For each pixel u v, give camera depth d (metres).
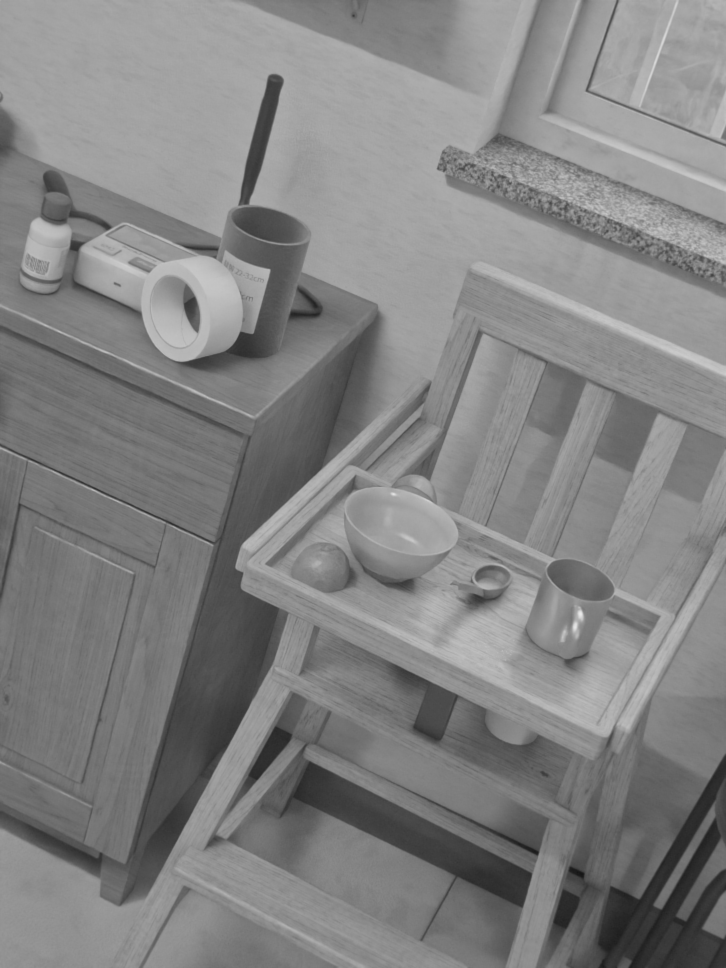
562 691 1.834
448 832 2.657
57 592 2.268
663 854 2.560
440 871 2.682
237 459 2.101
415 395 2.210
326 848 2.660
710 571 2.051
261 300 2.128
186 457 2.123
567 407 2.352
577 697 1.832
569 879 2.475
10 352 2.152
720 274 2.190
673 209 2.289
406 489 1.972
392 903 2.603
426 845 2.680
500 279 2.151
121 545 2.204
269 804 2.680
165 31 2.344
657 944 2.519
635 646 1.933
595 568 1.900
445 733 2.071
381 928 2.136
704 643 2.413
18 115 2.464
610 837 2.412
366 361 2.425
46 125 2.455
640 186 2.313
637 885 2.595
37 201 2.358
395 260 2.356
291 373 2.161
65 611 2.275
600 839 2.422
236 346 2.157
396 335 2.396
